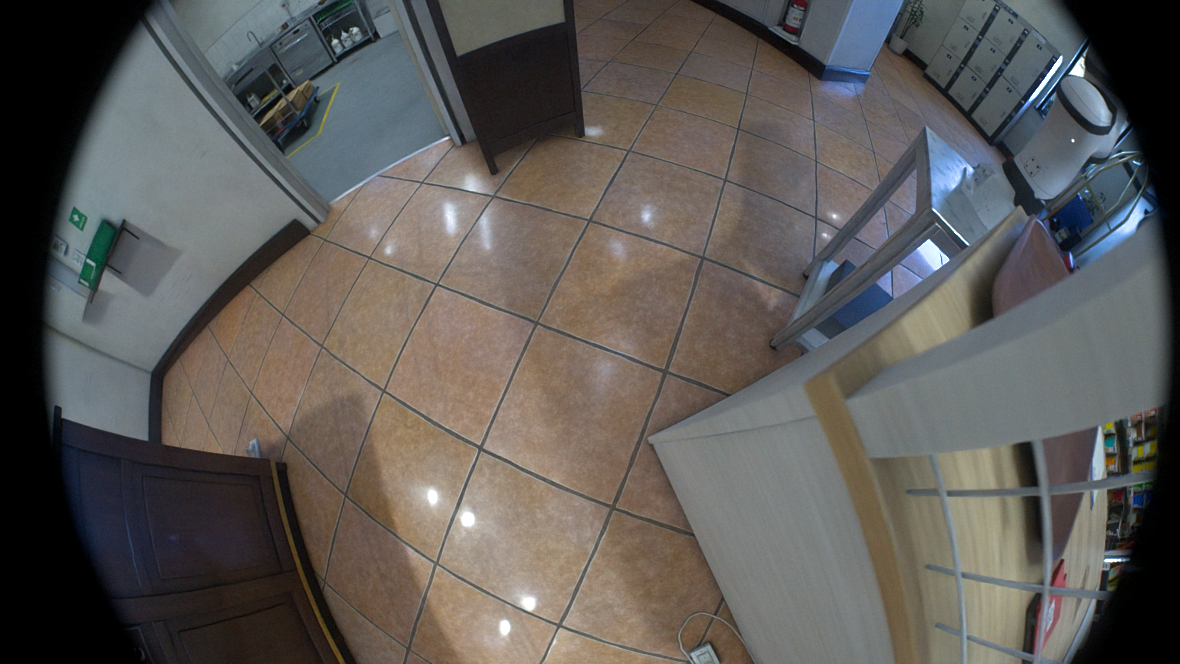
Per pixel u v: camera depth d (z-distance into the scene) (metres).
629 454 0.965
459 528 0.889
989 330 0.058
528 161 1.356
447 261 1.195
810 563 0.194
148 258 0.551
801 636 0.243
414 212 1.291
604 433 0.986
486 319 1.112
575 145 1.382
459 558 0.855
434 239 1.233
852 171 1.361
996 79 1.186
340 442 0.969
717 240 1.197
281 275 1.235
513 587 0.828
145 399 0.802
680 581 0.830
